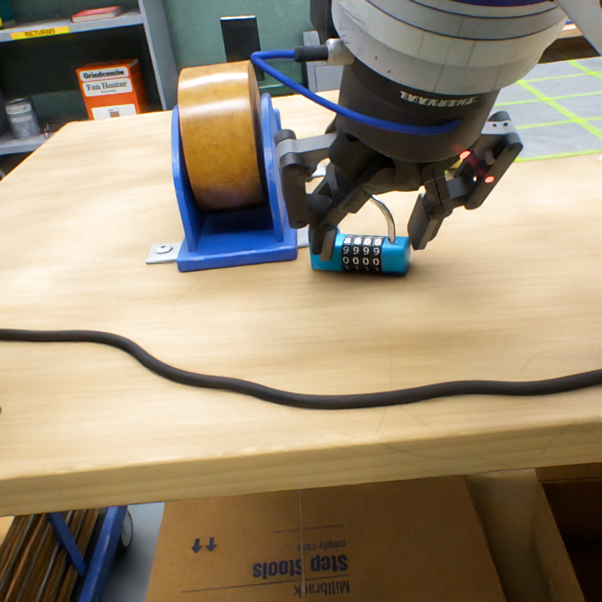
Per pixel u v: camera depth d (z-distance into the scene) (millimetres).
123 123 879
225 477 300
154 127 839
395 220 494
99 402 337
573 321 350
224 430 306
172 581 937
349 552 945
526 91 775
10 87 2510
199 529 1014
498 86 248
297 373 339
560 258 412
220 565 952
